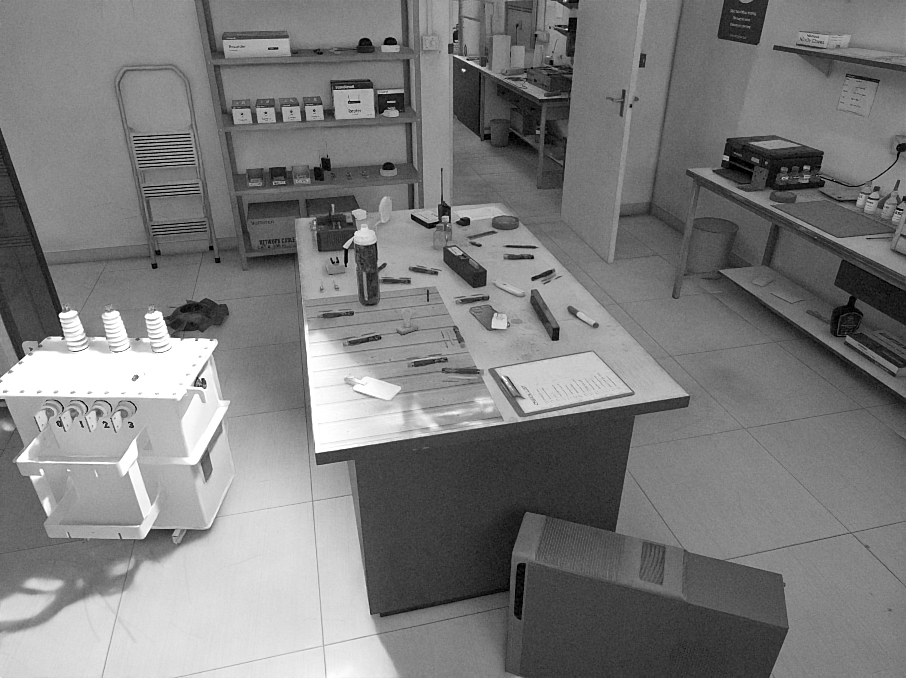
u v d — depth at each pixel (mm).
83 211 4148
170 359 2078
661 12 4407
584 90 4330
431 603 1982
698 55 4304
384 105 4052
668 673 1575
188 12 3760
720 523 2287
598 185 4266
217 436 2283
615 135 3949
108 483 2120
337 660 1837
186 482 2109
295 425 2776
